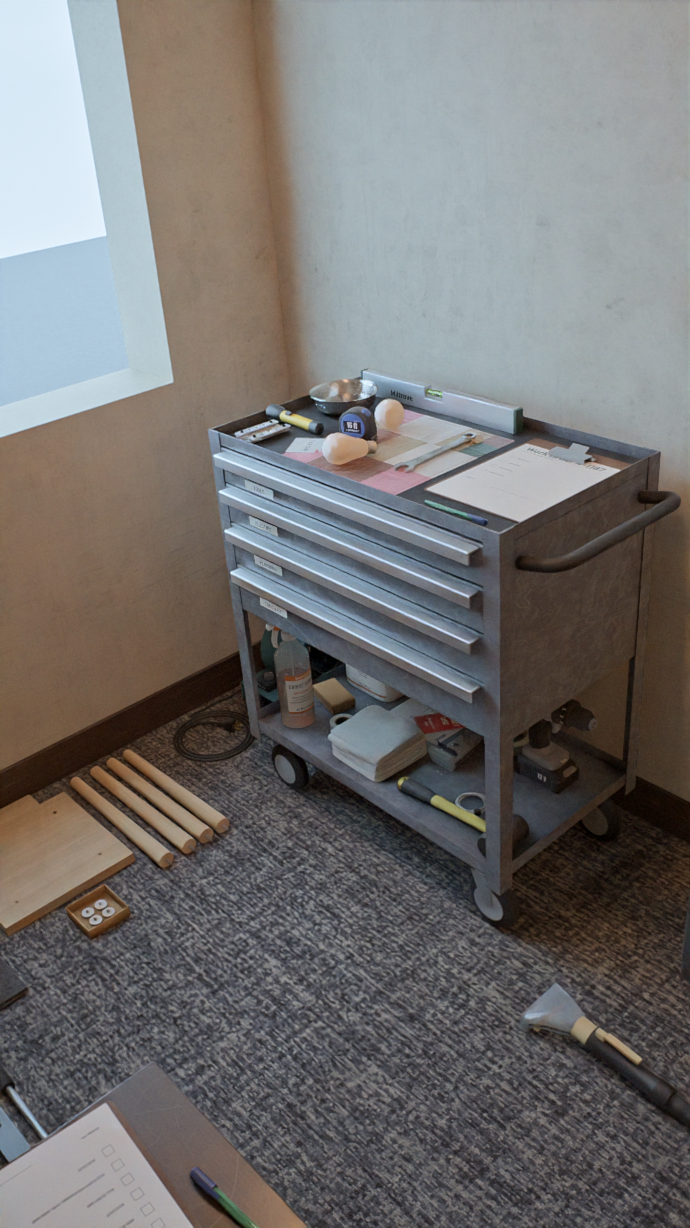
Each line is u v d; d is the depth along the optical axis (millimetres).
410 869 2373
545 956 2132
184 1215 913
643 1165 1737
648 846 2381
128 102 2297
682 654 2203
